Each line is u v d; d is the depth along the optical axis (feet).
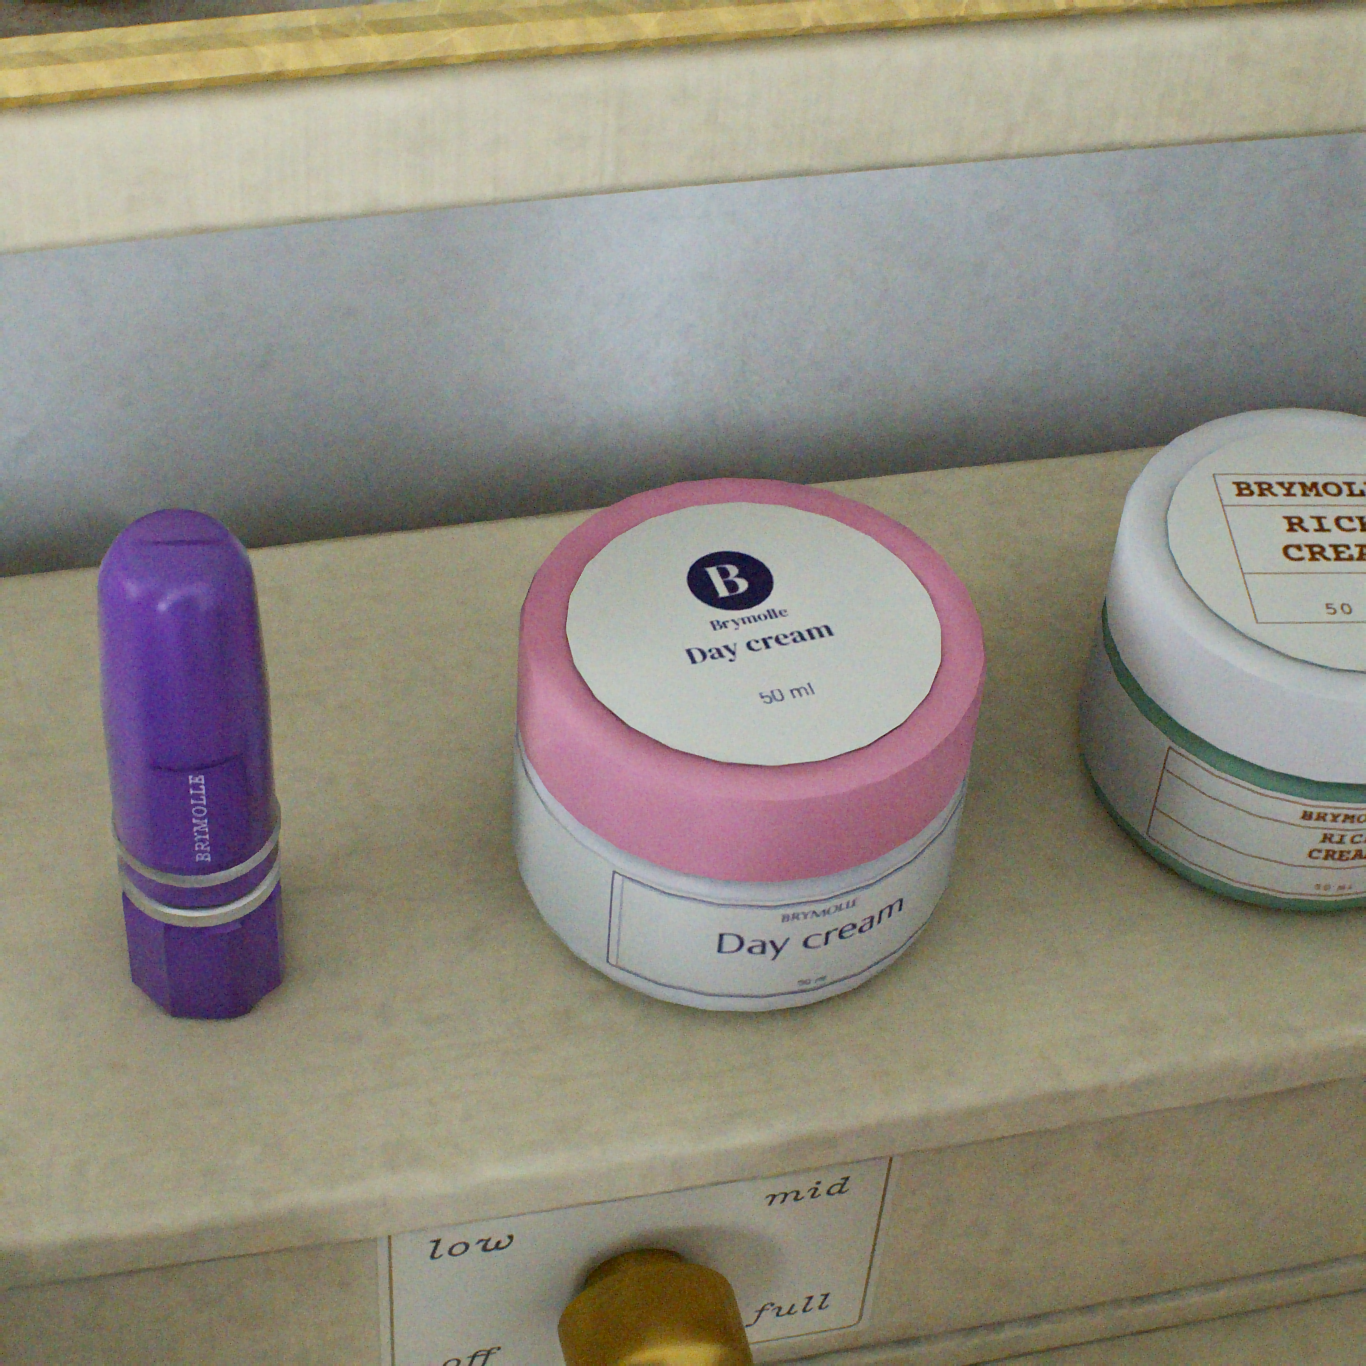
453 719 1.464
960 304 1.666
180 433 1.604
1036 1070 1.333
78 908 1.366
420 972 1.352
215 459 1.623
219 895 1.265
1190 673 1.326
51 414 1.574
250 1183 1.266
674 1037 1.335
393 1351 1.416
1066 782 1.458
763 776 1.241
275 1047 1.318
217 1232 1.260
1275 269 1.701
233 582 1.164
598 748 1.249
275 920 1.306
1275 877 1.375
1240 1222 1.514
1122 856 1.426
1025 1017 1.354
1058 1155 1.427
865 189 1.593
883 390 1.699
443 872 1.395
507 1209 1.295
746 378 1.669
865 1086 1.321
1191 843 1.383
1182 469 1.395
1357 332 1.751
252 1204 1.260
